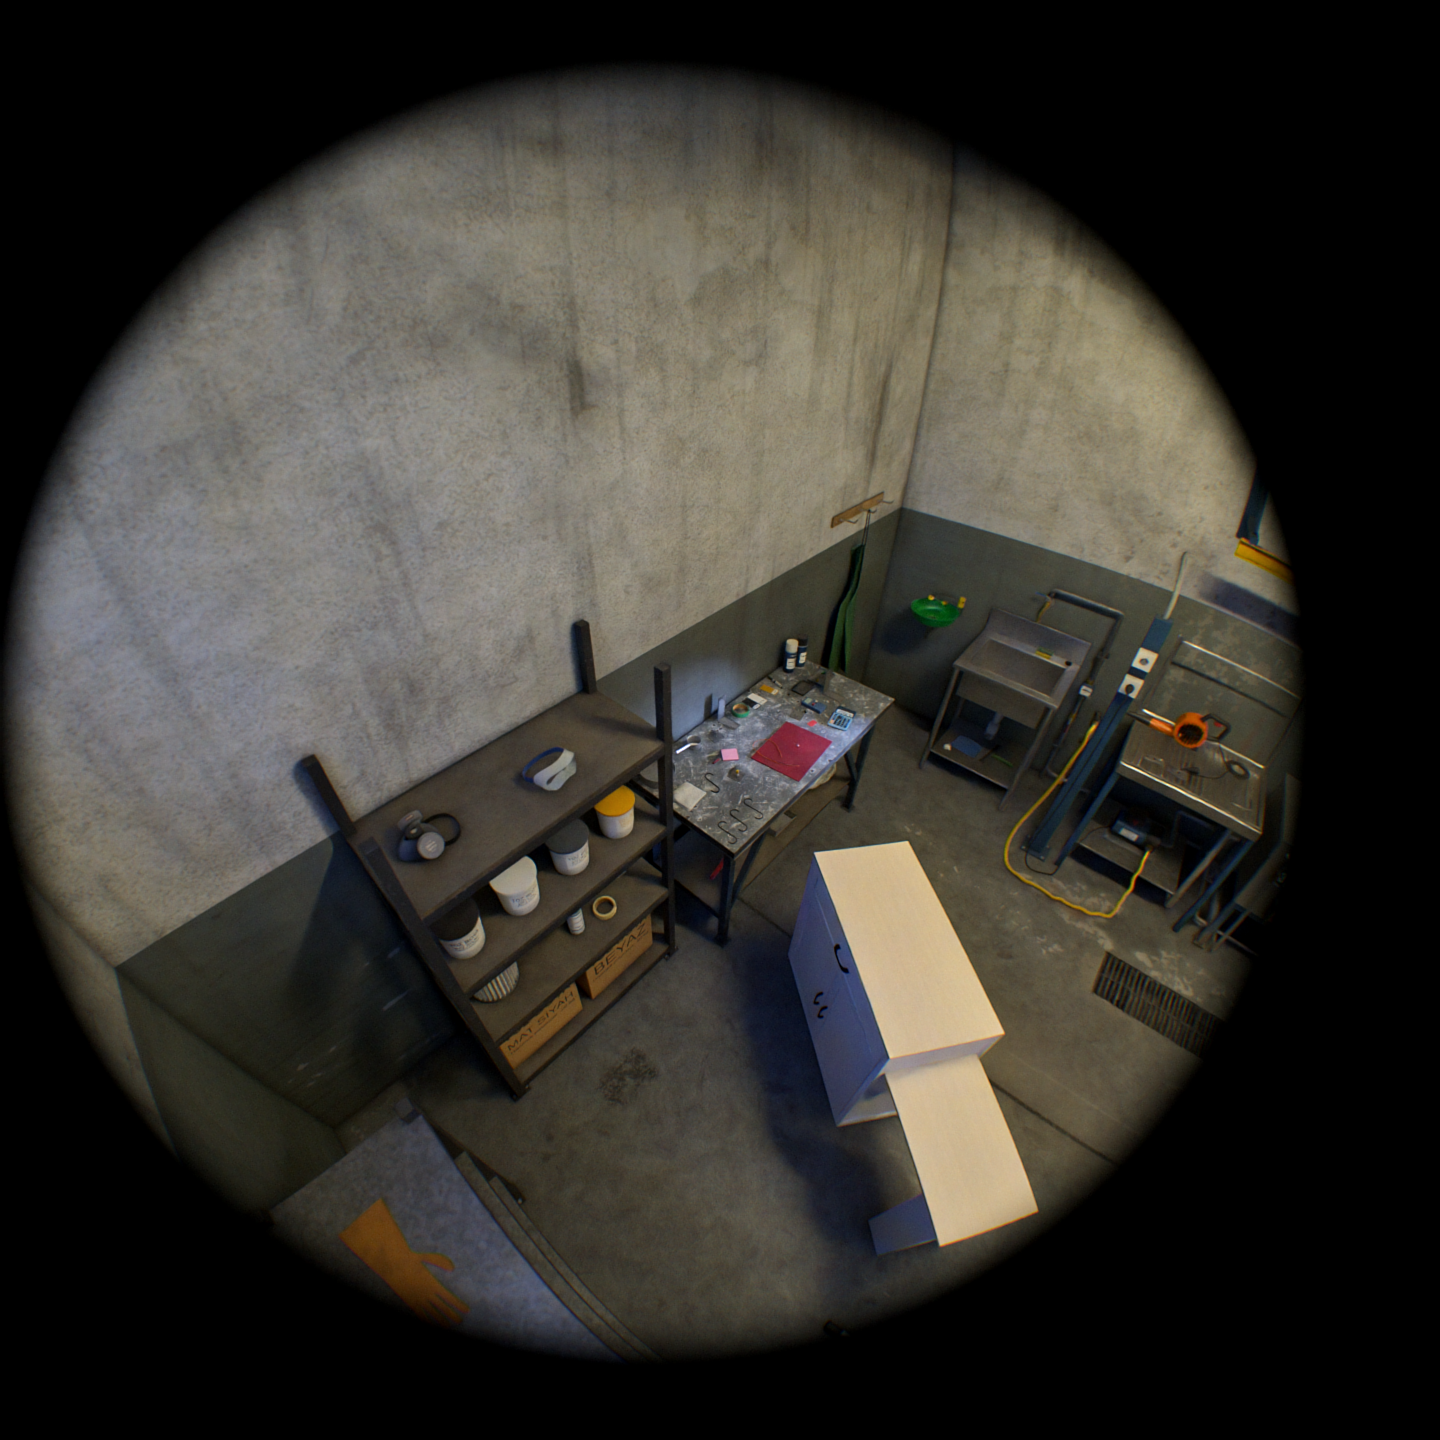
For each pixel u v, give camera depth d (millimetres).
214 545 1132
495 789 1792
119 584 1023
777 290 1989
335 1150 2058
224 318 952
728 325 1902
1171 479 2482
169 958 1415
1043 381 2711
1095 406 2589
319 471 1225
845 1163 2121
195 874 1391
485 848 1613
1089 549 2942
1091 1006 2520
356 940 1908
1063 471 2856
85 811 1126
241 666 1282
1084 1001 2544
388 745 1681
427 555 1512
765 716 2987
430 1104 2346
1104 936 2802
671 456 1995
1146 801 3296
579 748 1928
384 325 1177
